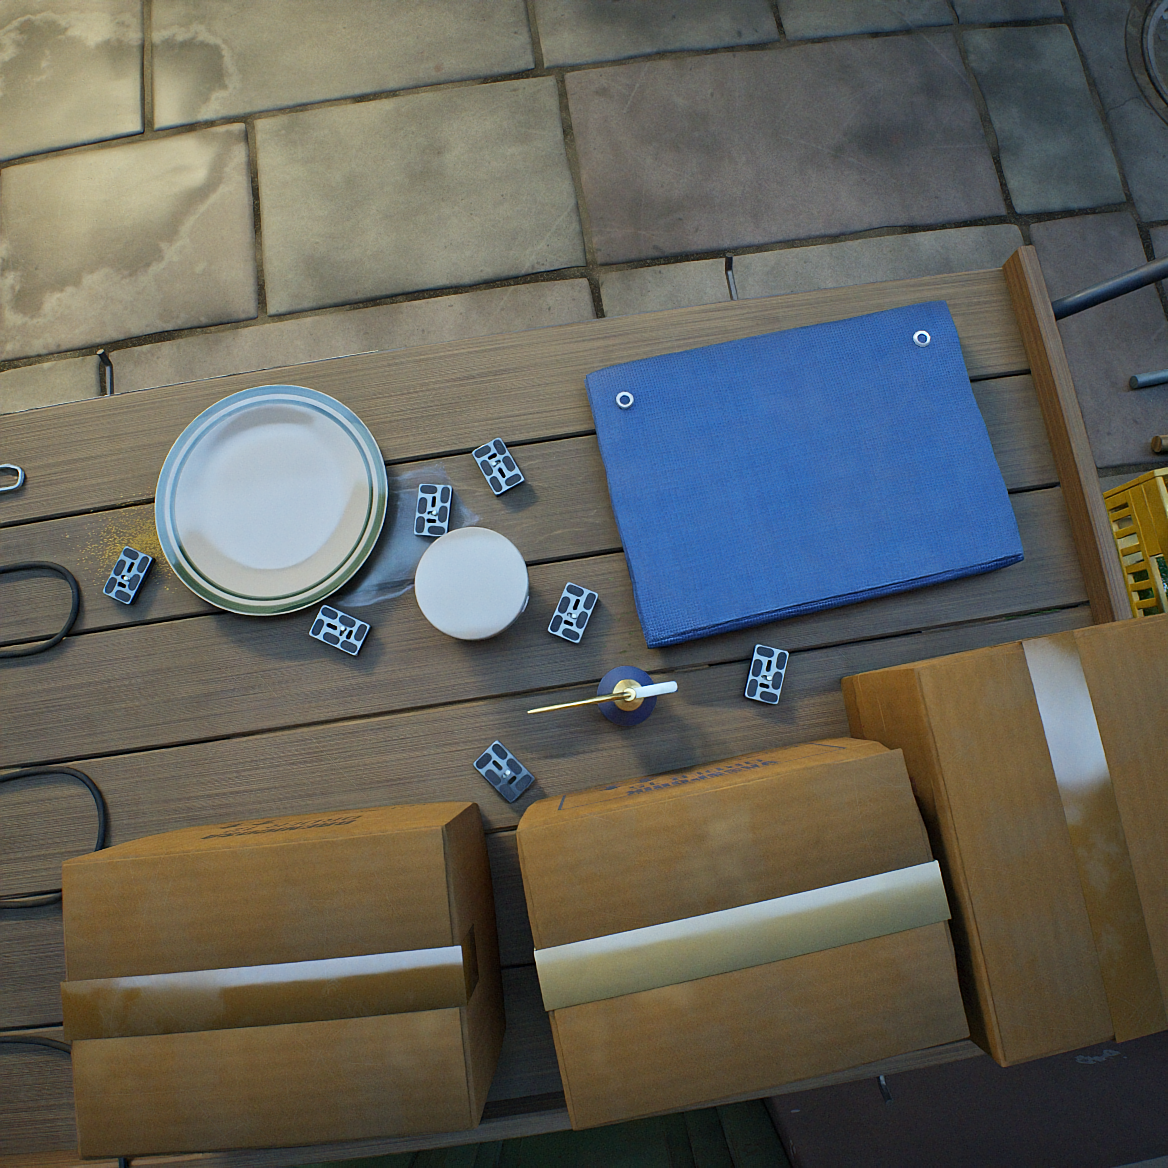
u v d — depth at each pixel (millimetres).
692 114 1913
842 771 671
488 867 853
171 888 657
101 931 652
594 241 1861
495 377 960
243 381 961
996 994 642
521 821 709
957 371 916
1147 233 1868
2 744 893
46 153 1914
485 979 749
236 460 931
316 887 658
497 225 1867
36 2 1986
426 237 1862
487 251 1856
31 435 952
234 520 919
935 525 882
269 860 661
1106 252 1855
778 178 1885
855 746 733
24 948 857
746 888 657
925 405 905
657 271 1847
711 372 911
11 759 890
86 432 952
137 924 653
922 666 690
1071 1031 636
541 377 960
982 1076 1127
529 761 889
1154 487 1193
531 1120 787
